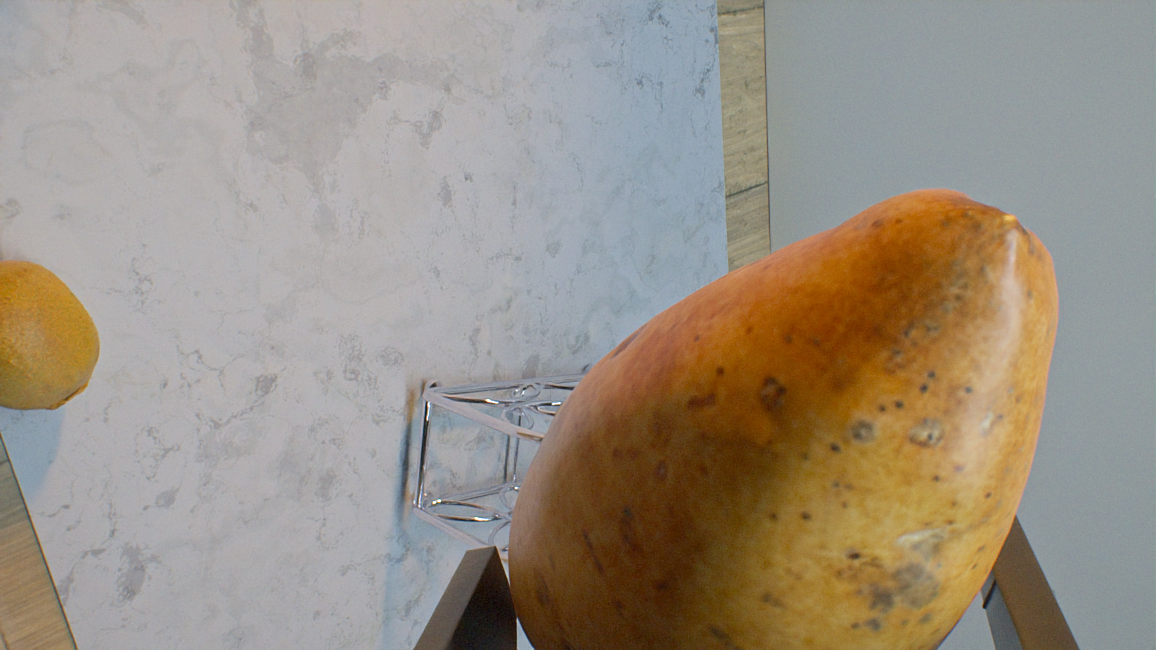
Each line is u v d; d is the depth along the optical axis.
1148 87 0.513
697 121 0.633
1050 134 0.557
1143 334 0.555
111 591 0.401
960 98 0.588
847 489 0.073
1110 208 0.546
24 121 0.345
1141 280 0.546
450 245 0.499
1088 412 0.593
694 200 0.647
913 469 0.073
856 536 0.075
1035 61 0.550
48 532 0.377
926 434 0.072
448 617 0.112
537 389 0.517
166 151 0.384
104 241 0.373
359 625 0.502
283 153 0.421
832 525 0.075
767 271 0.083
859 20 0.619
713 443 0.079
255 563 0.449
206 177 0.398
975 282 0.070
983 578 0.084
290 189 0.427
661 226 0.626
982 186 0.596
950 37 0.580
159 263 0.390
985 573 0.083
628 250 0.606
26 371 0.322
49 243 0.358
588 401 0.096
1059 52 0.539
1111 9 0.513
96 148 0.364
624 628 0.089
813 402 0.074
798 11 0.649
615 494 0.087
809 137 0.675
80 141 0.360
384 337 0.479
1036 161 0.567
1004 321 0.070
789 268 0.080
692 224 0.650
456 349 0.516
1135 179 0.532
